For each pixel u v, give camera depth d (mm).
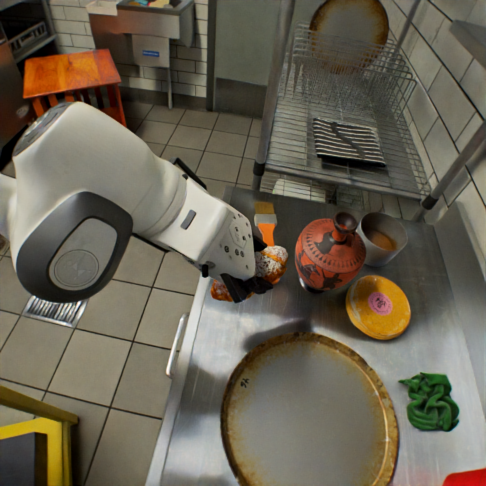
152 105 2663
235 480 431
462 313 628
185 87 2528
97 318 1465
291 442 466
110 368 1333
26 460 894
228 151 2348
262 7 1976
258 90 2462
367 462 456
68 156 234
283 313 606
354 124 1026
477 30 411
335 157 821
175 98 2622
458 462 464
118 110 2389
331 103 1101
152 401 1271
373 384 531
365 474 445
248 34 2130
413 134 1033
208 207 303
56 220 240
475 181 682
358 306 606
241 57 2270
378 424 492
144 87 2575
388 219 703
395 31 1329
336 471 445
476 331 577
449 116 825
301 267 558
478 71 715
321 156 823
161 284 1616
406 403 519
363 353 570
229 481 429
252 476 433
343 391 521
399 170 894
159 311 1523
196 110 2667
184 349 544
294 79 1109
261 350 550
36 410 872
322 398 512
